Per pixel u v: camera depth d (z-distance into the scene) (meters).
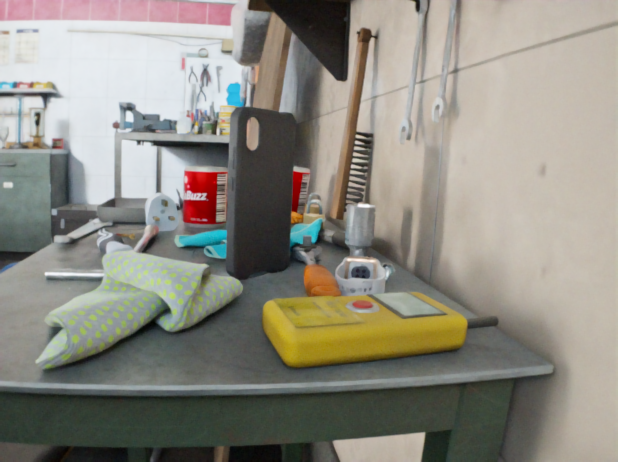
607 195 0.240
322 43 0.776
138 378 0.227
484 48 0.366
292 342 0.243
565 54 0.270
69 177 3.872
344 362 0.255
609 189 0.238
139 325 0.275
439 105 0.419
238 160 0.397
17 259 3.538
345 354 0.252
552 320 0.284
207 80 3.901
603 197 0.243
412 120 0.515
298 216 0.773
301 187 0.832
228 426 0.246
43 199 3.439
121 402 0.234
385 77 0.601
